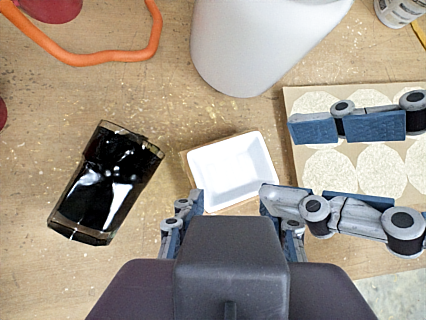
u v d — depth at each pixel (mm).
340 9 258
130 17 397
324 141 201
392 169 453
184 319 71
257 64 310
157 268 102
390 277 1468
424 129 169
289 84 448
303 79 456
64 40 371
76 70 369
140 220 363
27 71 354
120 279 97
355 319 78
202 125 402
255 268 68
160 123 387
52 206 340
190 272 68
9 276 321
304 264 104
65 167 350
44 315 324
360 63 490
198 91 408
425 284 1515
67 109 360
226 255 73
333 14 257
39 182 341
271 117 432
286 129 425
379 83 472
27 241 330
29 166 340
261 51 285
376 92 467
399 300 1462
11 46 354
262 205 234
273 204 167
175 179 381
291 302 84
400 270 452
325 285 92
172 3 416
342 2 253
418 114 160
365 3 510
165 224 178
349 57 486
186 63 409
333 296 87
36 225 334
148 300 86
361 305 84
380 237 131
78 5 369
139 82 387
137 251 357
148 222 365
